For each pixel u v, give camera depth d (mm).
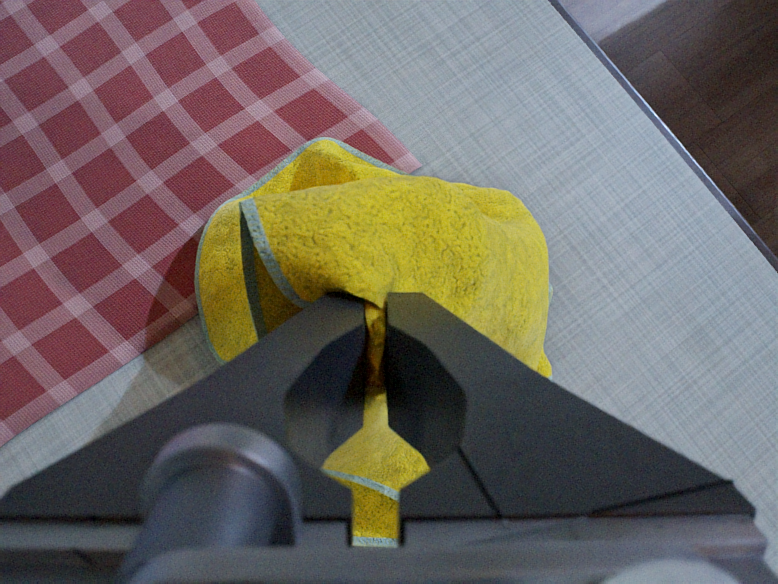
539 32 291
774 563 249
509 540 61
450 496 67
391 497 236
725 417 259
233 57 284
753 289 270
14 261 264
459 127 281
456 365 99
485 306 168
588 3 1131
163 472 56
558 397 89
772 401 261
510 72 287
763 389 262
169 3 288
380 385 130
